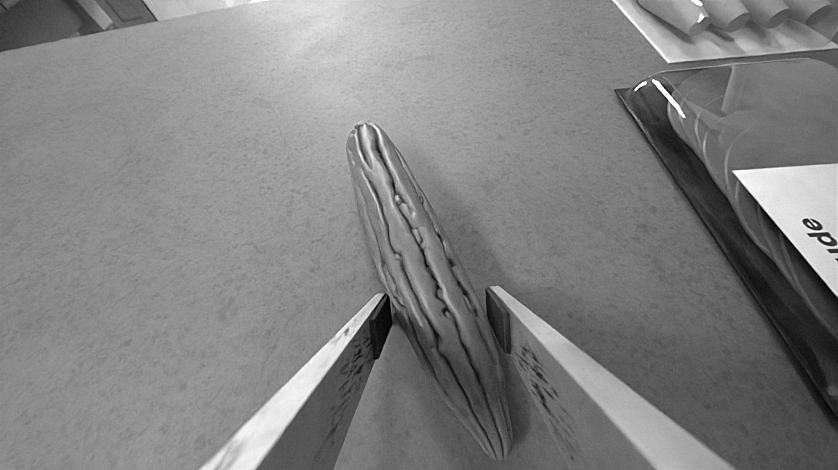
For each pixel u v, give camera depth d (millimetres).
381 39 277
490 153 182
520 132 189
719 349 113
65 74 302
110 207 188
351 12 317
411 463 103
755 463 95
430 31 276
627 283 130
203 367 128
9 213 195
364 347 85
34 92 287
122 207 187
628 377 111
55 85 291
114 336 140
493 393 92
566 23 260
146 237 172
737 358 111
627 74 211
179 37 326
